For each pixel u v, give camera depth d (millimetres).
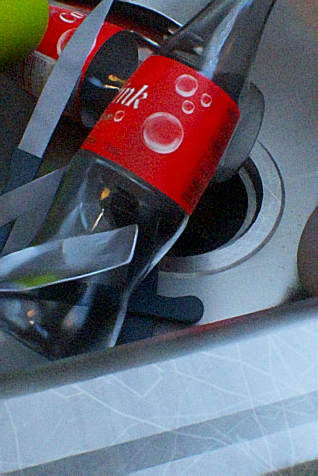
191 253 430
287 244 402
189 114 324
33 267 313
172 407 137
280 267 393
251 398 138
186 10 502
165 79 327
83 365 141
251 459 130
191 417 136
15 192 381
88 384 139
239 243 401
